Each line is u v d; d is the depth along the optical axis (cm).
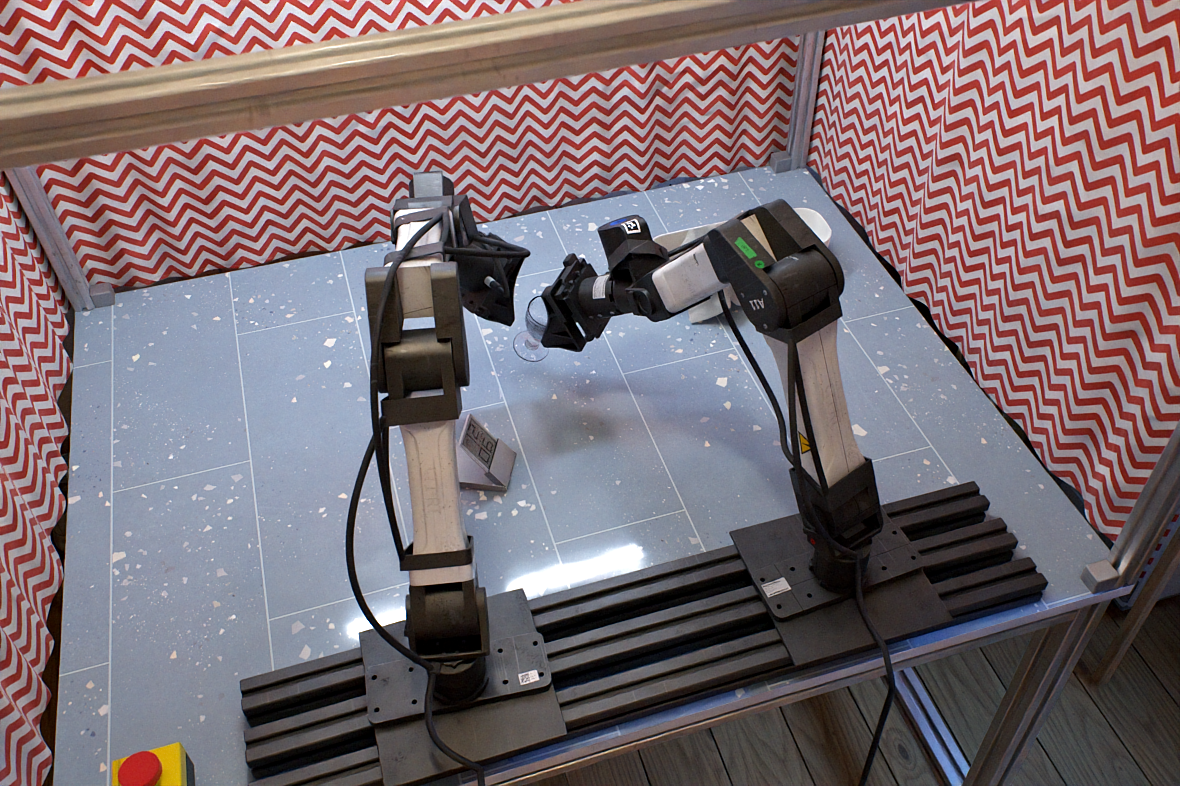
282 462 150.3
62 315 168.2
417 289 110.1
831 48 180.5
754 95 188.3
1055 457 144.9
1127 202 121.9
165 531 142.4
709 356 163.7
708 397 157.6
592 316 145.1
